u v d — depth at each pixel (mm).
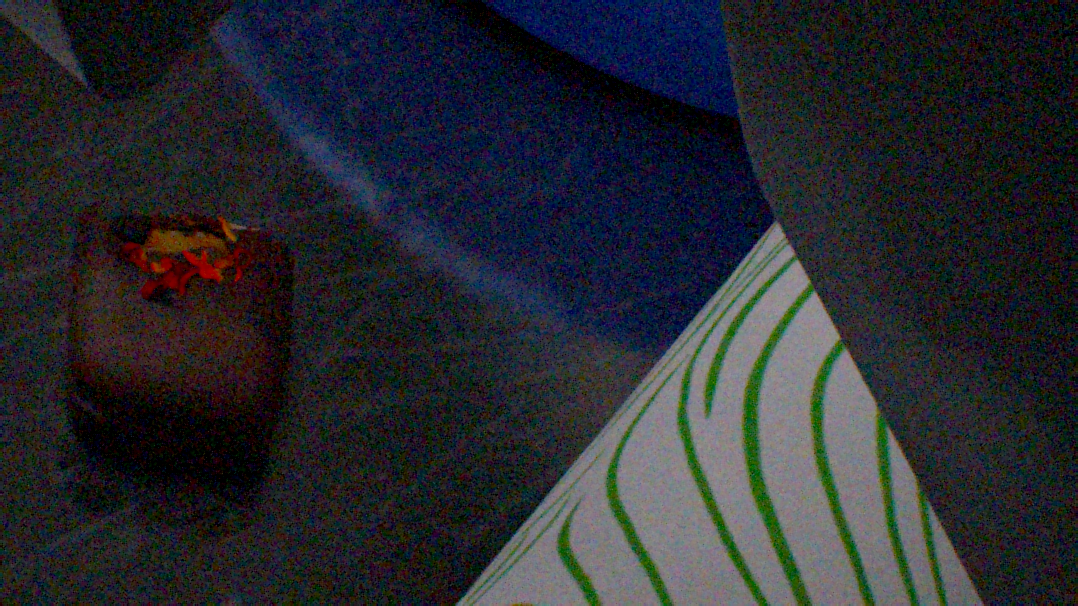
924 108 72
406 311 326
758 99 77
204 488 302
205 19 127
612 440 252
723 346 260
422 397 319
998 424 81
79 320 296
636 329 335
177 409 295
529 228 340
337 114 341
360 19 353
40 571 289
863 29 71
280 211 329
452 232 335
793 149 78
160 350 295
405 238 333
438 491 311
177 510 299
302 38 348
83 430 300
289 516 303
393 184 337
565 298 335
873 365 84
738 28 75
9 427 299
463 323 327
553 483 317
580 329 332
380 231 332
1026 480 83
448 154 343
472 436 317
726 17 75
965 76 70
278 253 309
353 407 315
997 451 83
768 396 247
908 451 86
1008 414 81
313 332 320
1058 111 68
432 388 320
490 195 341
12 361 304
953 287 77
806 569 225
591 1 350
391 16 355
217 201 327
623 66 354
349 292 325
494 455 317
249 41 344
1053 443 80
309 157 336
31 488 295
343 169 336
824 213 79
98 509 296
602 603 220
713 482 234
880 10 70
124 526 296
